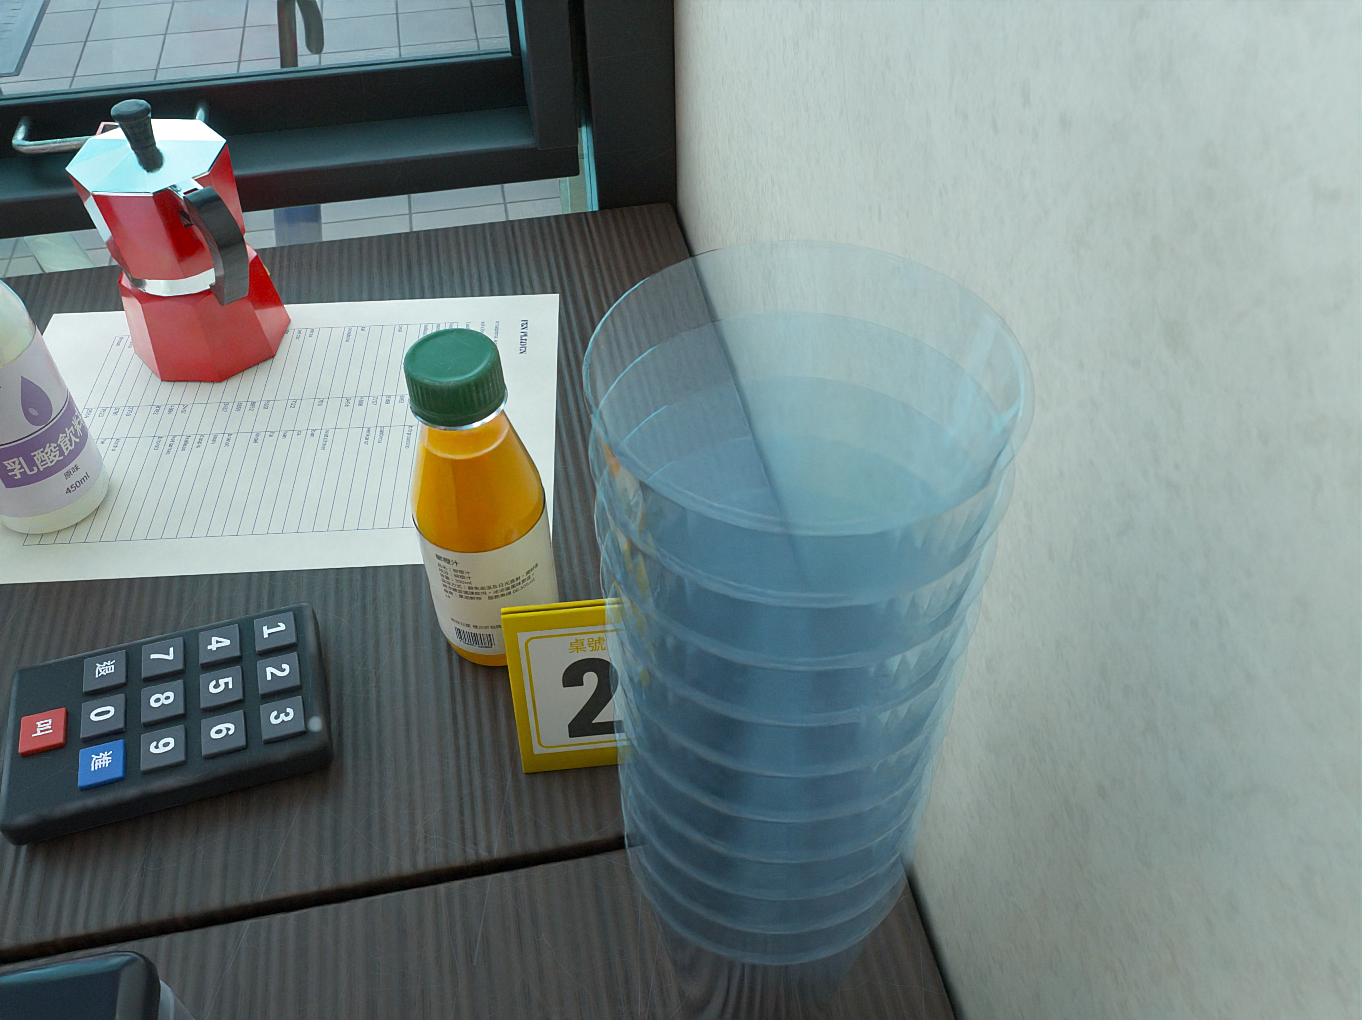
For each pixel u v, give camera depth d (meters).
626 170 0.862
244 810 0.534
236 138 0.853
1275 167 0.215
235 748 0.529
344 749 0.556
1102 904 0.333
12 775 0.522
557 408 0.722
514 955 0.487
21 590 0.624
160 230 0.668
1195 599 0.262
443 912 0.500
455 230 0.858
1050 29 0.289
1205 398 0.247
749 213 0.651
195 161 0.668
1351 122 0.195
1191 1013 0.291
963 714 0.424
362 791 0.540
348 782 0.544
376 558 0.638
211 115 0.861
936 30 0.359
